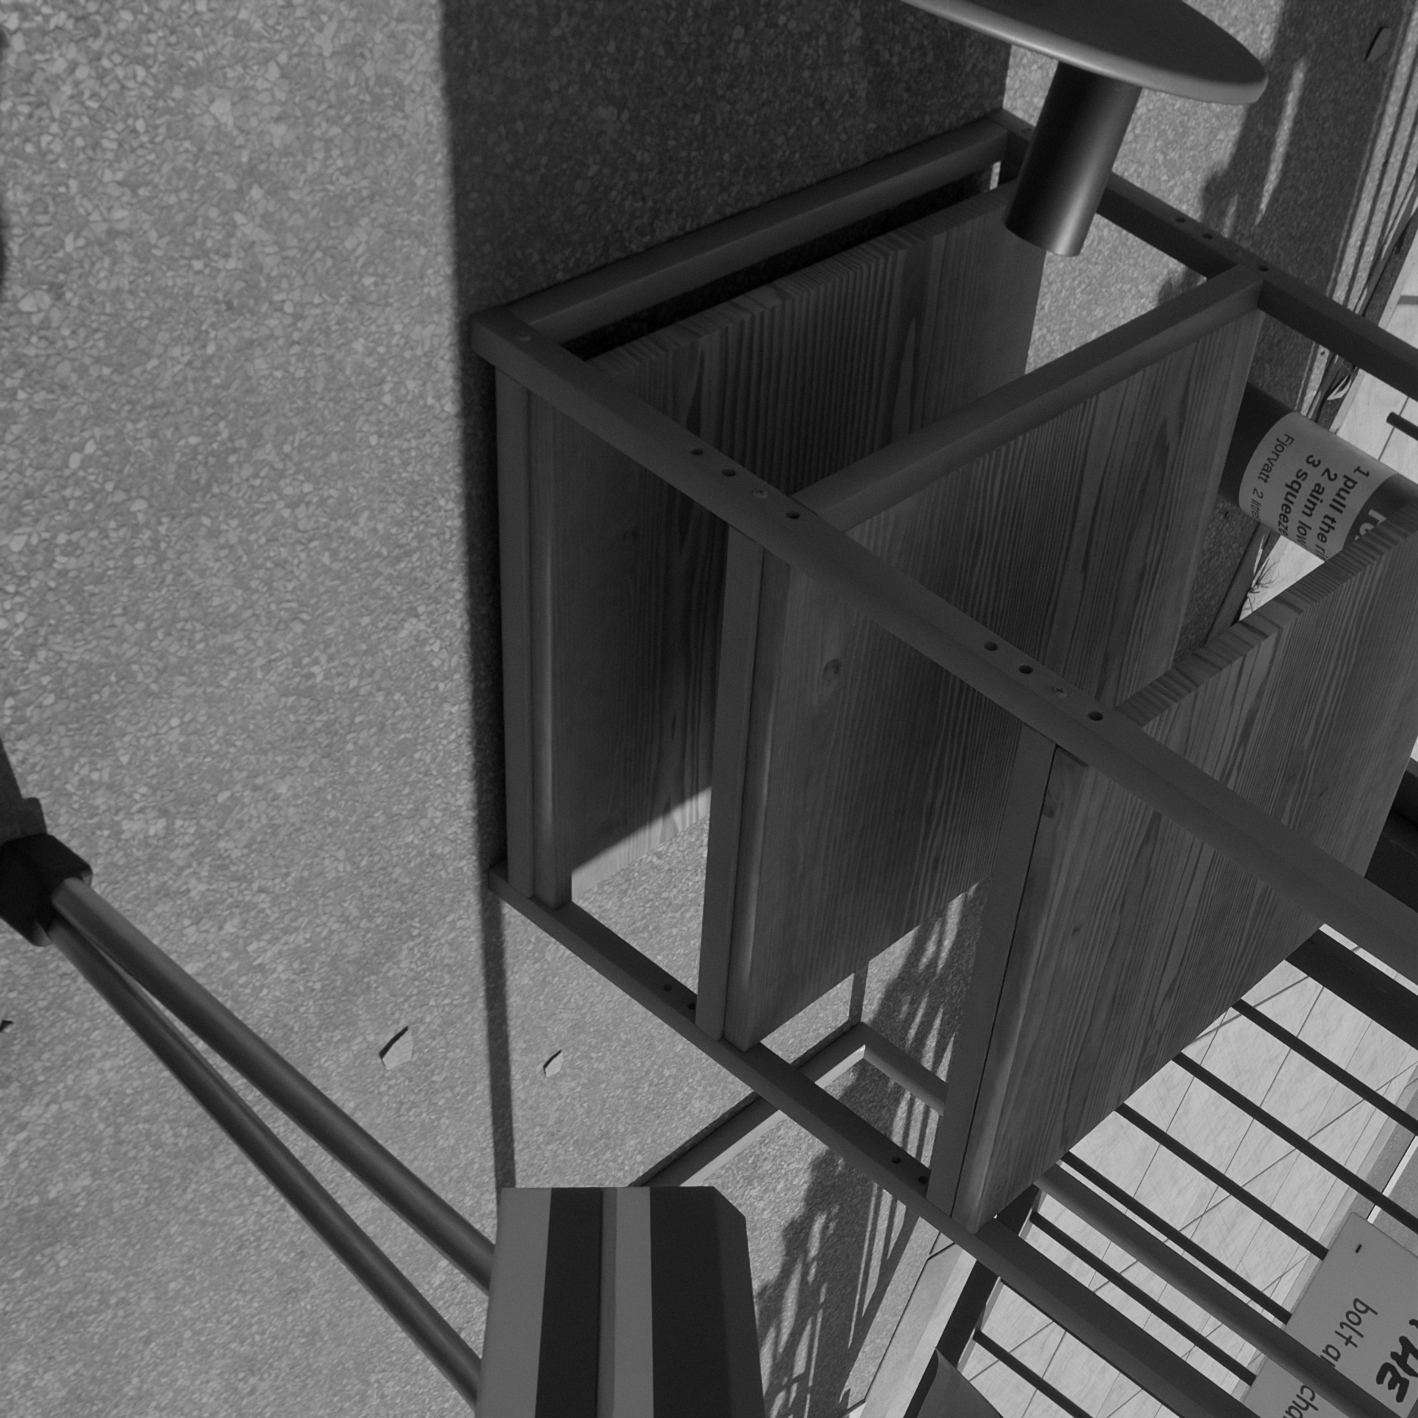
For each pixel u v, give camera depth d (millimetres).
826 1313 2790
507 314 1292
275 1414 1829
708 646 1571
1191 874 1430
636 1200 137
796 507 1233
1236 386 1580
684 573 1495
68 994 1341
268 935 1462
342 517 1295
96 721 1232
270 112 1094
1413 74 2103
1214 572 2416
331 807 1439
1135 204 1543
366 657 1382
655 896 1843
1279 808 1501
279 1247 1689
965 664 1193
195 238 1101
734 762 1367
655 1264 129
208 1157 1550
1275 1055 3922
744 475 1241
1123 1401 4597
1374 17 1973
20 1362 1512
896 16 1439
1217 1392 1461
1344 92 2009
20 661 1165
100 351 1094
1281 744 1426
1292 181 2028
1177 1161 3793
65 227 1039
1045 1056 1404
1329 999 4004
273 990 1500
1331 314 1502
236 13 1047
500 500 1363
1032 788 1216
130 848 1311
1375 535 1386
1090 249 1807
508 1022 1770
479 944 1671
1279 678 1349
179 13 1023
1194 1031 1650
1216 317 1489
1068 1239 2763
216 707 1301
